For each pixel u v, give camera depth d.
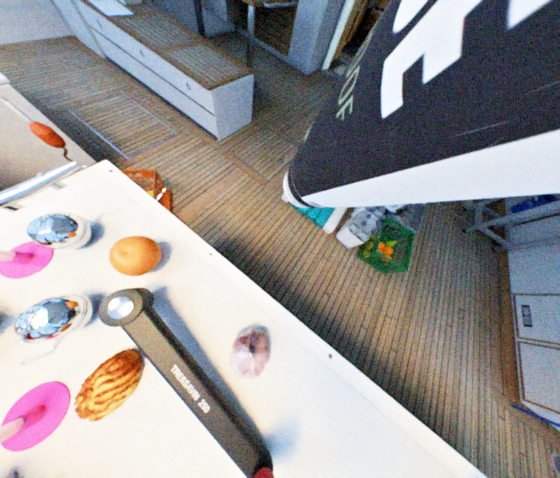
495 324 1.295
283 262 1.153
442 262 1.450
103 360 0.189
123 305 0.171
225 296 0.241
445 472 0.209
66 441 0.160
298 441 0.194
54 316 0.159
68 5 1.386
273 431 0.193
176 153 1.356
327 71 2.614
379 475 0.195
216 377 0.202
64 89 1.396
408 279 1.305
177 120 1.513
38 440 0.156
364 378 0.235
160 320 0.185
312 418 0.205
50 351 0.183
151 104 1.531
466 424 0.968
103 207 0.259
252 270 1.087
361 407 0.219
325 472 0.187
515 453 0.957
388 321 1.130
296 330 0.243
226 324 0.227
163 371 0.167
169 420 0.180
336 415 0.211
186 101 1.374
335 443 0.199
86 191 0.264
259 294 0.253
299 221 1.324
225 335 0.222
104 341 0.195
